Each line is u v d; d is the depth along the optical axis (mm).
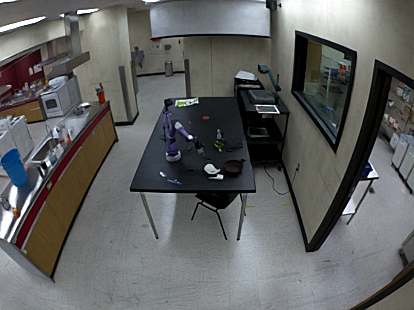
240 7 2915
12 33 1556
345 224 2404
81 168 2892
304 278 1914
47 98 5223
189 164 2161
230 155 2253
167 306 1780
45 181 2003
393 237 1997
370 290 1519
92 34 3506
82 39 3547
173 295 1891
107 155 3894
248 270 2105
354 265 1874
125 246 2378
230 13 2996
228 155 2254
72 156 2652
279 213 2716
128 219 2721
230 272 2103
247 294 1866
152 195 3075
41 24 2094
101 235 2485
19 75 7542
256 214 2737
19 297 1447
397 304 568
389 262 1716
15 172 1777
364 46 1042
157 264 2201
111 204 2928
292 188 2926
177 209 2864
